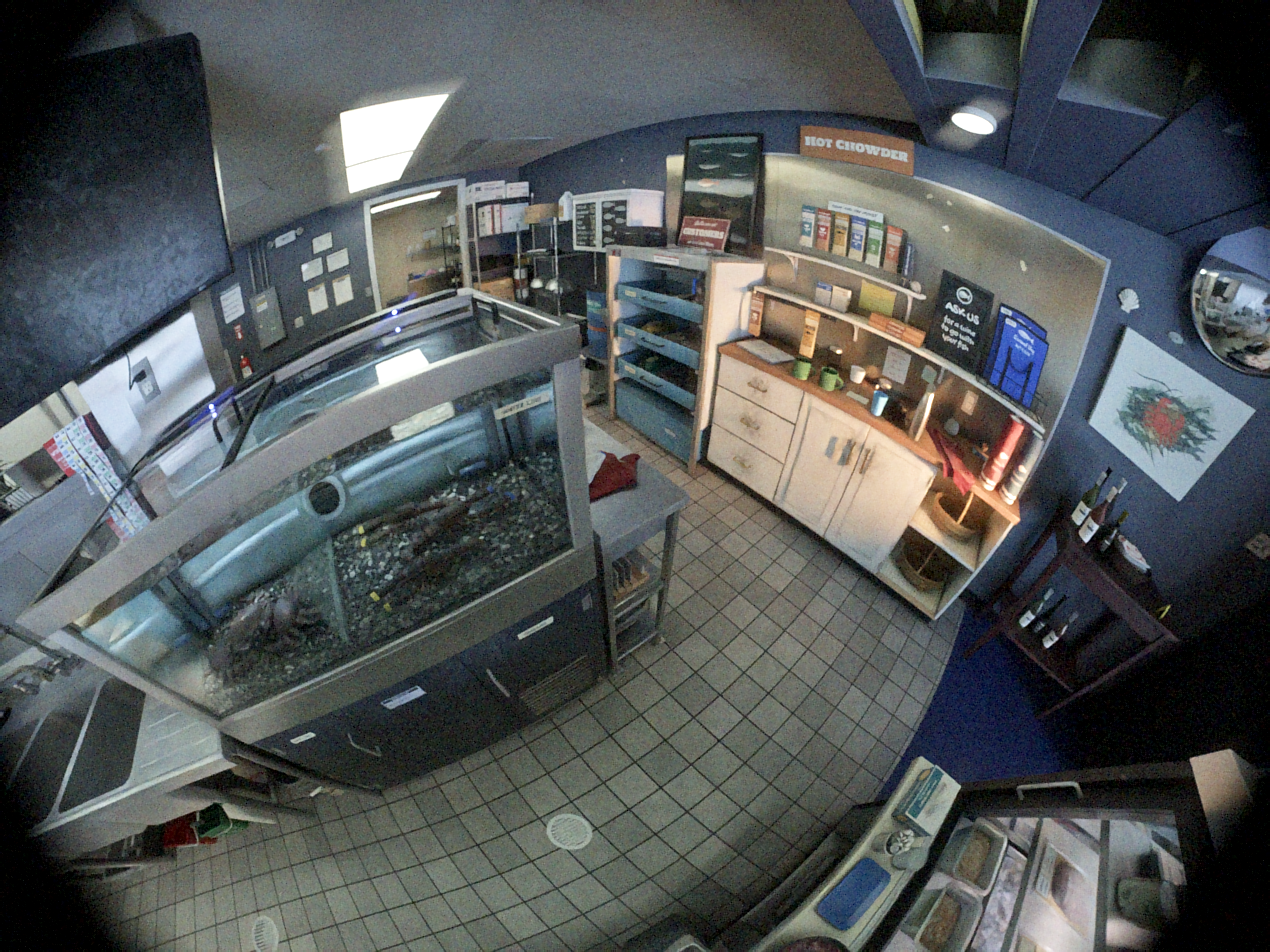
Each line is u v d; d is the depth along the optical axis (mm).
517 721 1063
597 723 1260
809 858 604
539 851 766
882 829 364
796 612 1662
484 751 1102
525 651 855
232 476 247
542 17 431
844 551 1794
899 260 1275
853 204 1302
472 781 979
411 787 880
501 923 443
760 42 542
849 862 321
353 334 627
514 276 4082
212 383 438
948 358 1214
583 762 1115
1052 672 688
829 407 1585
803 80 763
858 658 1408
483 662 766
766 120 1329
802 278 1792
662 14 448
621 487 1040
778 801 923
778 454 1954
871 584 1747
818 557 1932
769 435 1955
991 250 816
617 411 2969
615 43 663
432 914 395
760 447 2041
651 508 977
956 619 1446
